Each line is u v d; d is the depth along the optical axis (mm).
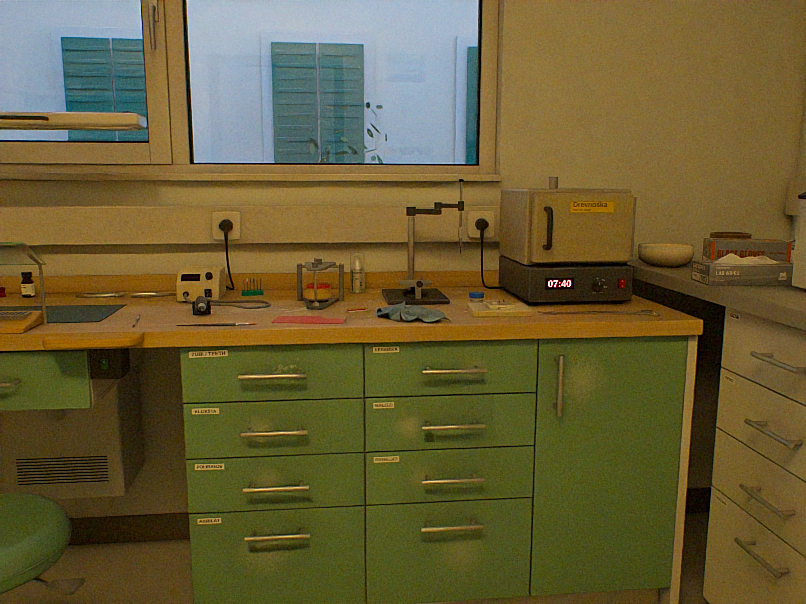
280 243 2193
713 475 1763
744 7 2231
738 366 1648
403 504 1738
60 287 2122
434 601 1791
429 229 2190
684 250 2073
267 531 1710
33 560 1293
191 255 2169
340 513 1723
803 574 1435
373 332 1636
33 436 1947
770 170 2331
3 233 2053
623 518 1812
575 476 1777
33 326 1606
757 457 1581
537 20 2167
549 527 1793
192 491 1672
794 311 1418
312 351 1648
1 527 1359
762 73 2274
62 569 2131
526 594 1817
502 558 1792
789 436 1471
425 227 2188
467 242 2258
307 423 1676
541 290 1894
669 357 1751
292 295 2082
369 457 1707
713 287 1713
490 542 1781
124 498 2272
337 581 1752
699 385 2432
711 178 2313
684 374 1764
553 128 2228
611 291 1916
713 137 2291
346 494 1717
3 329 1548
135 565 2154
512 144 2222
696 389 2434
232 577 1720
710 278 1732
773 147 2319
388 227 2175
